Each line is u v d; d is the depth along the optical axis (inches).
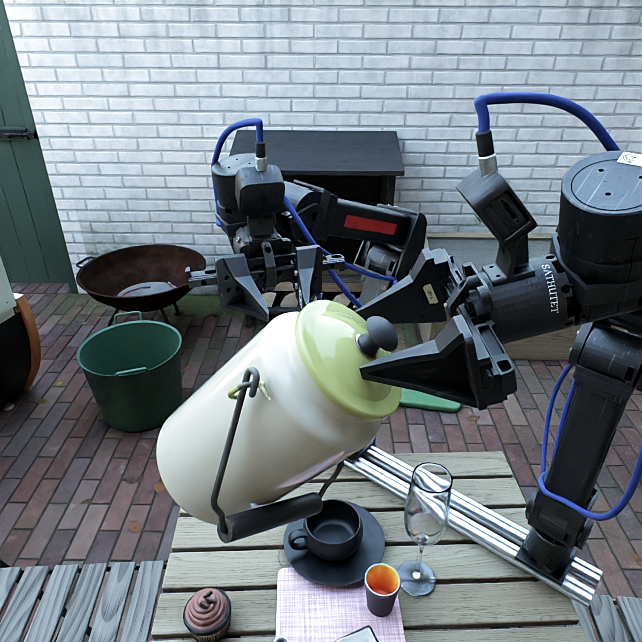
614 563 62.98
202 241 114.16
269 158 93.41
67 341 103.98
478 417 85.18
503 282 14.66
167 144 103.84
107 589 39.61
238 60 96.03
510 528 33.53
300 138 99.22
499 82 97.19
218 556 32.64
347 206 28.07
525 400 89.02
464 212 109.90
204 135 102.85
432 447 79.46
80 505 69.93
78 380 93.25
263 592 30.65
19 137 103.62
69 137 103.46
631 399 89.54
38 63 96.83
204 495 17.29
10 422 83.79
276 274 22.42
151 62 96.44
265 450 15.43
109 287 101.86
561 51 94.44
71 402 88.25
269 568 31.96
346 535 33.25
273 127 101.88
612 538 65.95
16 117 102.84
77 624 37.36
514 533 33.24
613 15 91.49
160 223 112.22
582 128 101.05
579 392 24.87
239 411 14.81
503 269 14.83
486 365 13.00
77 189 108.75
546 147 102.96
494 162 13.36
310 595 30.43
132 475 74.44
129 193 109.00
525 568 31.71
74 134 103.16
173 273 106.87
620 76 96.35
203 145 103.83
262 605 29.99
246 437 15.53
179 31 93.82
